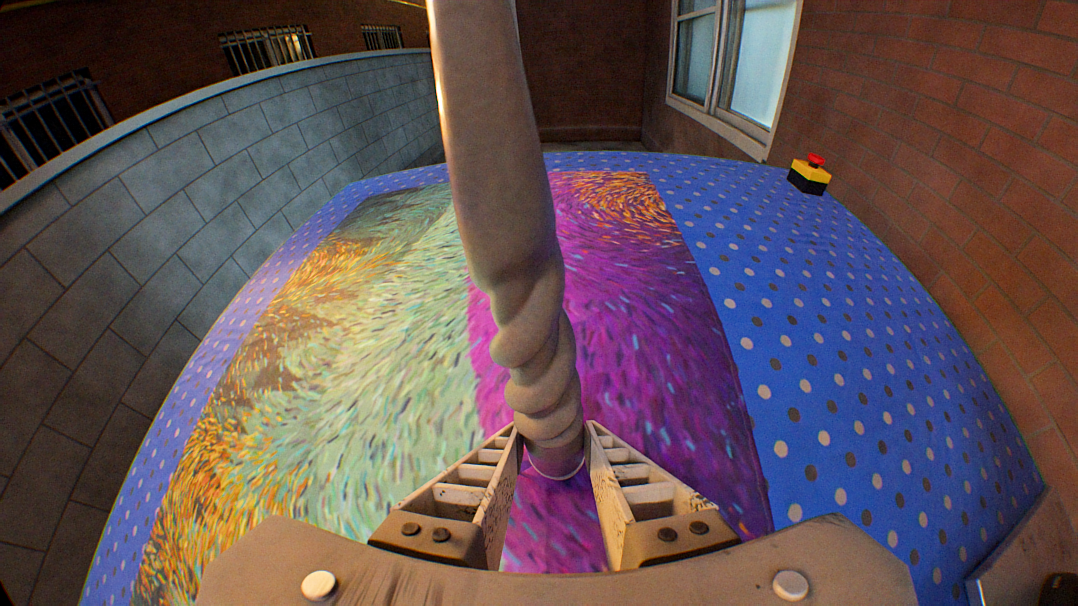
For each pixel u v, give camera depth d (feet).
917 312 0.629
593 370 0.707
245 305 1.057
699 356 0.697
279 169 3.311
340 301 0.984
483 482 0.263
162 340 1.532
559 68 8.418
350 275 1.101
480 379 0.714
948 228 0.771
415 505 0.190
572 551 0.417
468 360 0.759
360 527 0.437
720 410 0.583
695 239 1.065
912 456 0.325
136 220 1.146
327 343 0.833
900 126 0.994
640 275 0.937
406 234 1.283
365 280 1.061
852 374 0.555
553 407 0.263
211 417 0.589
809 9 1.397
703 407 0.597
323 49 6.982
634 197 1.335
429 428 0.622
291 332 0.883
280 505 0.437
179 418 0.561
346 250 1.263
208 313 2.243
